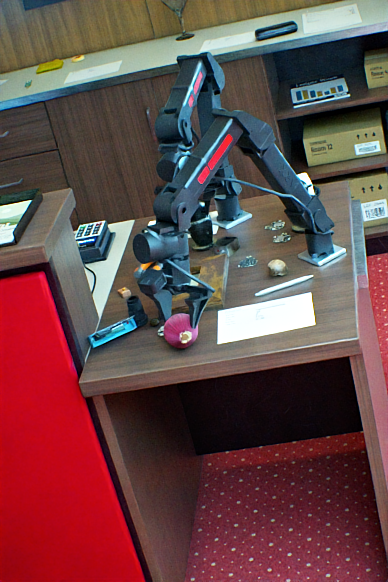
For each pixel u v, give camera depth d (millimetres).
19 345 2427
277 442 3284
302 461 3282
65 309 2418
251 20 4346
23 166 4276
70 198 2519
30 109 4171
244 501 3179
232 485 3261
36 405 2492
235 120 2391
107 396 2529
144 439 2780
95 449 2529
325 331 2354
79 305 2523
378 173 4250
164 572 2749
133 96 4109
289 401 3218
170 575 2800
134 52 4327
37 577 2721
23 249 2288
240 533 3054
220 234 2931
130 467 2614
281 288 2572
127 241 3041
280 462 3305
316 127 4320
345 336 2316
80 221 4354
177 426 3153
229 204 2947
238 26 4306
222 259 2733
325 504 3076
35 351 2430
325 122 4349
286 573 2861
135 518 2640
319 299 2486
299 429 3256
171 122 2658
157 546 2727
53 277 2377
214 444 3309
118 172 4248
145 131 4165
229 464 3359
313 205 2581
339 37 3921
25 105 4166
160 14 4396
